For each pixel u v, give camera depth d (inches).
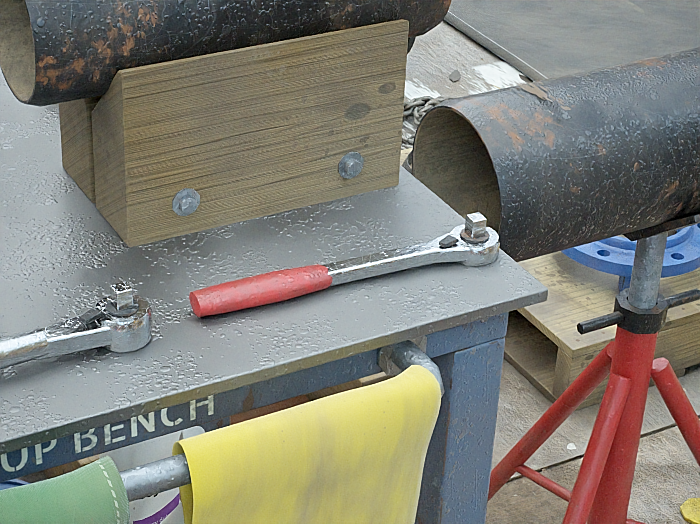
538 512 91.75
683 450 97.28
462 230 49.80
